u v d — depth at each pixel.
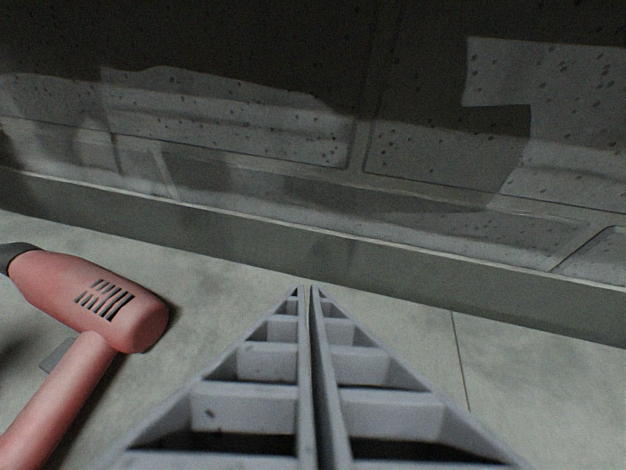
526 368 0.263
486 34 0.139
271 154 0.223
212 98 0.200
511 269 0.238
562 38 0.133
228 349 0.058
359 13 0.144
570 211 0.199
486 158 0.184
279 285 0.322
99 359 0.221
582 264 0.226
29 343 0.263
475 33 0.139
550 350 0.277
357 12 0.144
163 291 0.310
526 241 0.225
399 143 0.191
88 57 0.201
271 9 0.152
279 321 0.072
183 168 0.261
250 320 0.289
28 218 0.388
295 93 0.183
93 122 0.245
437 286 0.280
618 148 0.161
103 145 0.264
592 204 0.189
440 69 0.154
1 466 0.167
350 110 0.182
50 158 0.299
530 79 0.147
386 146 0.195
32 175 0.314
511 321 0.292
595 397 0.247
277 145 0.216
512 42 0.138
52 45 0.201
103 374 0.230
